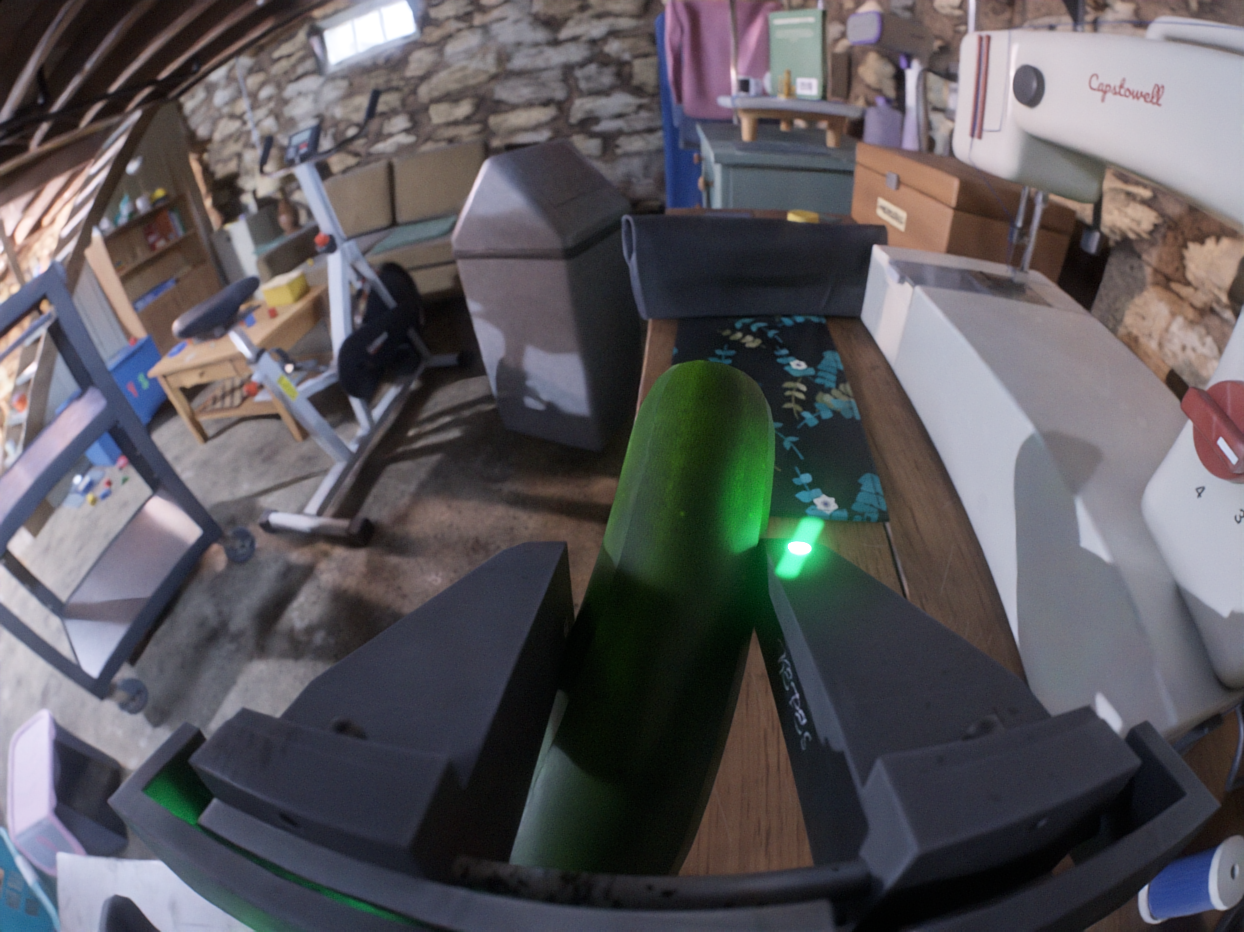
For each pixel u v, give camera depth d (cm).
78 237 145.6
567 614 11.2
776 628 9.2
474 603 8.8
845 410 28.6
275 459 157.2
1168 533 9.4
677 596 9.8
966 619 17.6
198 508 100.3
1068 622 12.5
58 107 71.8
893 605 7.8
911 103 60.8
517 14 176.6
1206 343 23.3
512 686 6.8
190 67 156.2
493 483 136.1
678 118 170.8
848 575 9.1
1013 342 20.8
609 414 138.1
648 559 10.2
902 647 6.6
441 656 7.2
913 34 49.5
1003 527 17.8
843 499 23.3
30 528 133.8
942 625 7.0
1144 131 8.0
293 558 120.1
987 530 19.2
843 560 9.7
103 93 100.0
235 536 113.9
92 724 72.1
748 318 38.5
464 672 6.8
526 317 115.7
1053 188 18.4
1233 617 5.8
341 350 128.0
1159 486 10.1
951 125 67.9
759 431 11.3
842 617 7.7
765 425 11.5
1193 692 6.4
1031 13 32.5
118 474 168.7
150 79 128.6
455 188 220.0
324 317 173.1
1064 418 15.9
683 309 38.3
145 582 90.4
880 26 48.0
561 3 171.8
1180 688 6.7
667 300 37.8
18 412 147.6
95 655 71.4
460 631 7.9
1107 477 13.1
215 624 102.8
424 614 8.4
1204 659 6.9
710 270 35.5
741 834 13.1
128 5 53.4
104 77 93.1
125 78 100.3
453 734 5.5
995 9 39.8
